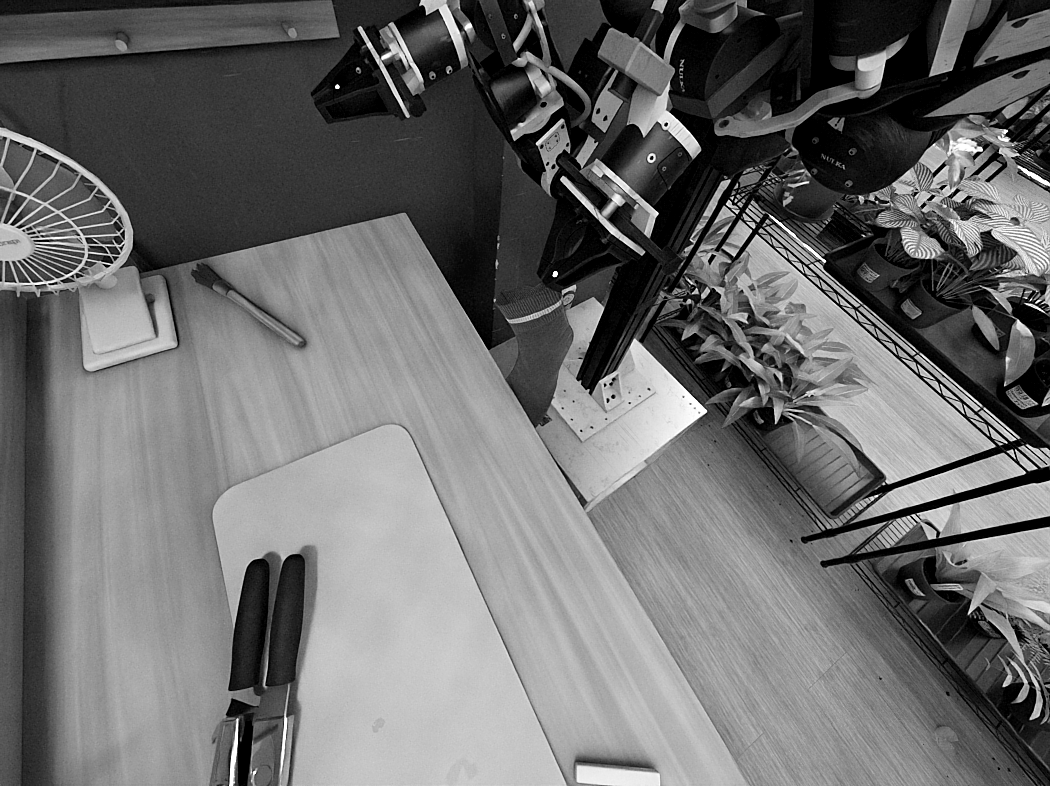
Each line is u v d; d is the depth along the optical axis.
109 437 0.435
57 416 0.440
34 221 0.369
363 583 0.389
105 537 0.388
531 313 0.394
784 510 1.421
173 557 0.386
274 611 0.344
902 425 1.671
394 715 0.342
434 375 0.520
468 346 0.549
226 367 0.492
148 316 0.489
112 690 0.333
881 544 1.398
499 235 1.072
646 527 1.335
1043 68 0.255
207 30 0.622
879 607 1.290
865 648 1.224
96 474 0.415
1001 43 0.216
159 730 0.324
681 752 0.355
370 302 0.568
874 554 1.161
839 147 0.374
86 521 0.393
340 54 0.736
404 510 0.428
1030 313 0.882
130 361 0.482
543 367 0.477
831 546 1.374
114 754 0.315
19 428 0.422
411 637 0.372
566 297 1.367
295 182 0.867
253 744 0.313
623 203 0.306
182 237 0.843
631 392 1.020
